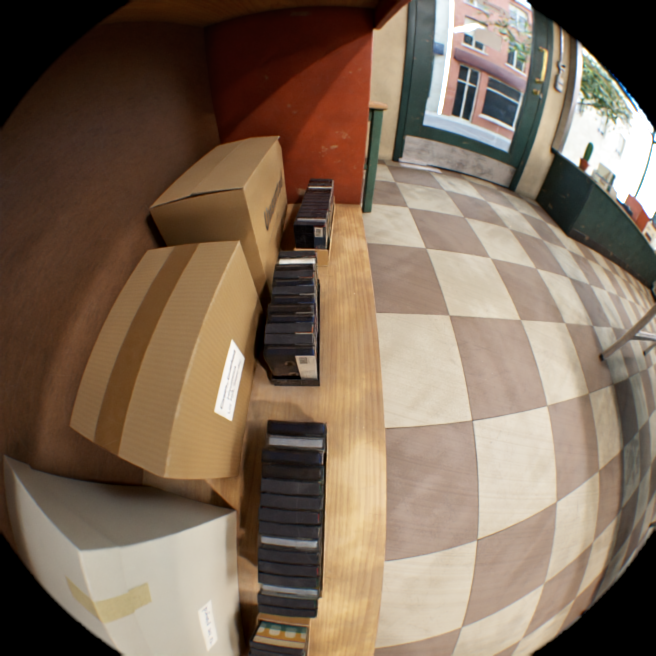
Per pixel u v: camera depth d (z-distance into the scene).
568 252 0.911
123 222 0.261
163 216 0.304
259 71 0.334
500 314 0.631
